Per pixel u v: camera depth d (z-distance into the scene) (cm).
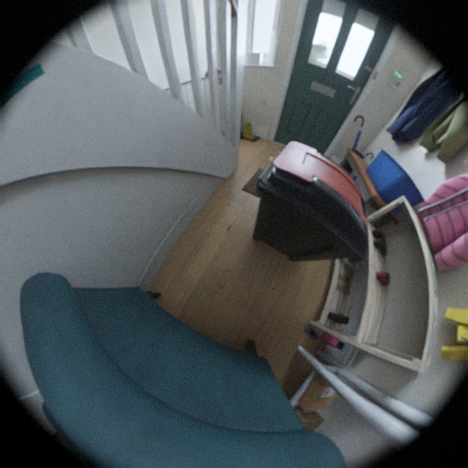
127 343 11.6
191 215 66.1
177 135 26.8
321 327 36.1
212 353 24.0
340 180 18.8
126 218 27.2
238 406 7.5
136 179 24.4
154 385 6.7
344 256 24.5
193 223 68.8
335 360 25.6
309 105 55.3
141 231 36.1
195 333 31.3
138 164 21.7
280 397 10.0
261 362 25.5
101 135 8.2
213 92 23.0
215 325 47.6
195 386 10.4
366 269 41.2
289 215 30.2
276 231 44.0
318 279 56.5
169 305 50.1
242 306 51.9
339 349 26.3
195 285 55.3
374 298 21.1
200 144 39.0
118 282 30.2
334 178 18.6
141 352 12.1
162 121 18.8
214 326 47.3
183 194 50.8
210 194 74.6
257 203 75.5
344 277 46.8
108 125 8.1
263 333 45.9
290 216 30.3
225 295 54.0
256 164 94.3
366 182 34.1
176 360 15.5
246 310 51.1
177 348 19.7
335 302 42.6
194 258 60.8
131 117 11.1
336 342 30.3
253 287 55.8
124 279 33.4
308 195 19.5
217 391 10.6
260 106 81.4
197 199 63.4
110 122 8.0
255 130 116.5
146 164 24.1
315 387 14.9
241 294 54.3
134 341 13.5
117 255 27.7
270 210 31.7
